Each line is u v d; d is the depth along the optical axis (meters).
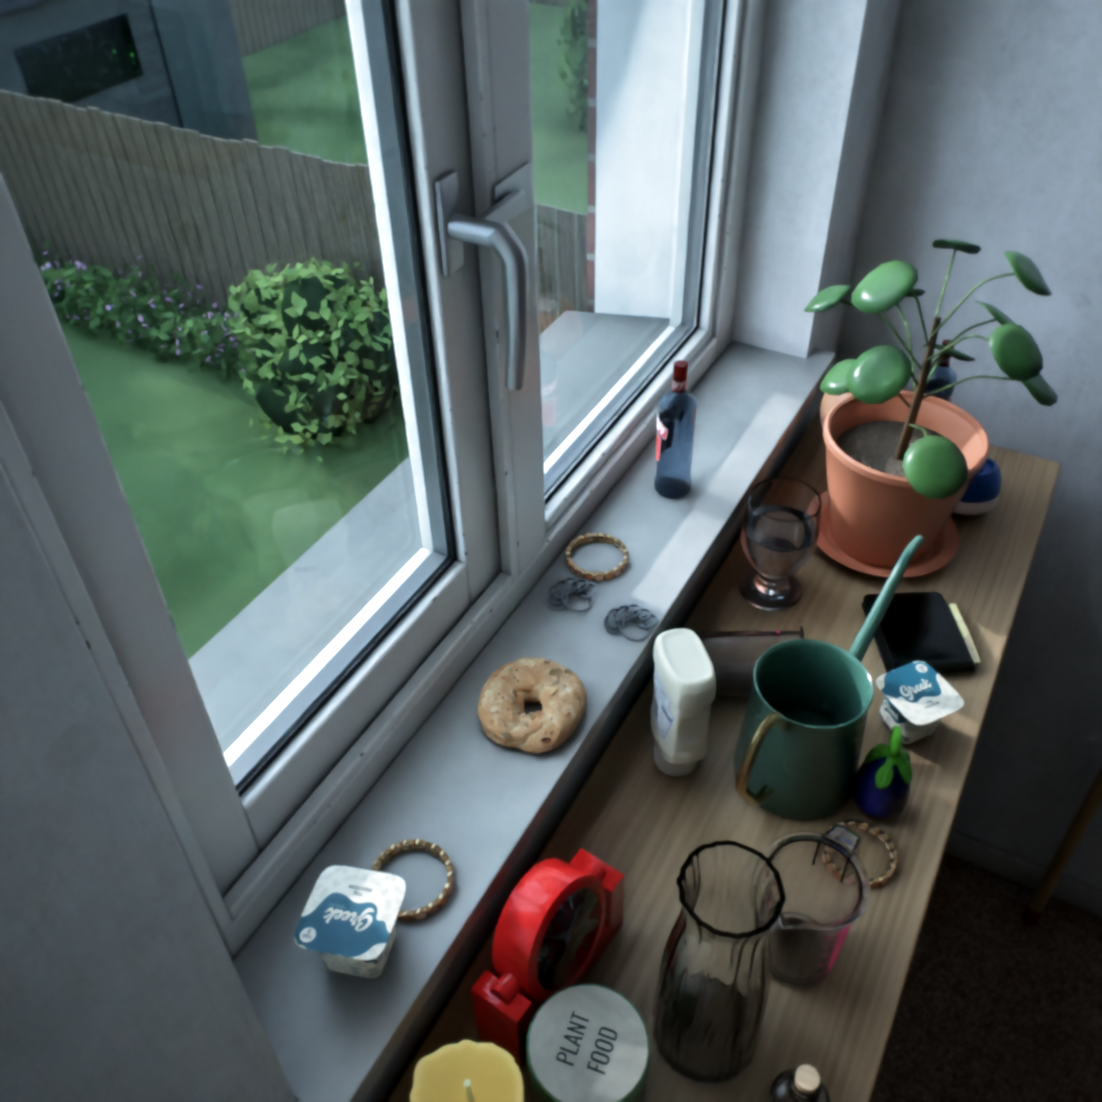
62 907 0.408
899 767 0.876
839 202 1.198
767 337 1.311
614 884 0.794
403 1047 0.792
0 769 0.359
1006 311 1.316
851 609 1.117
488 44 0.657
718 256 1.212
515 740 0.839
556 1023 0.717
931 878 0.876
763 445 1.163
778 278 1.256
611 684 0.903
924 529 1.106
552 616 0.967
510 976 0.733
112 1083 0.474
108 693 0.536
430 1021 0.828
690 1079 0.759
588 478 1.064
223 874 0.710
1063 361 1.319
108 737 0.401
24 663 0.353
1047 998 1.763
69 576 0.489
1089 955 1.818
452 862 0.776
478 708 0.862
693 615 1.115
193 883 0.481
